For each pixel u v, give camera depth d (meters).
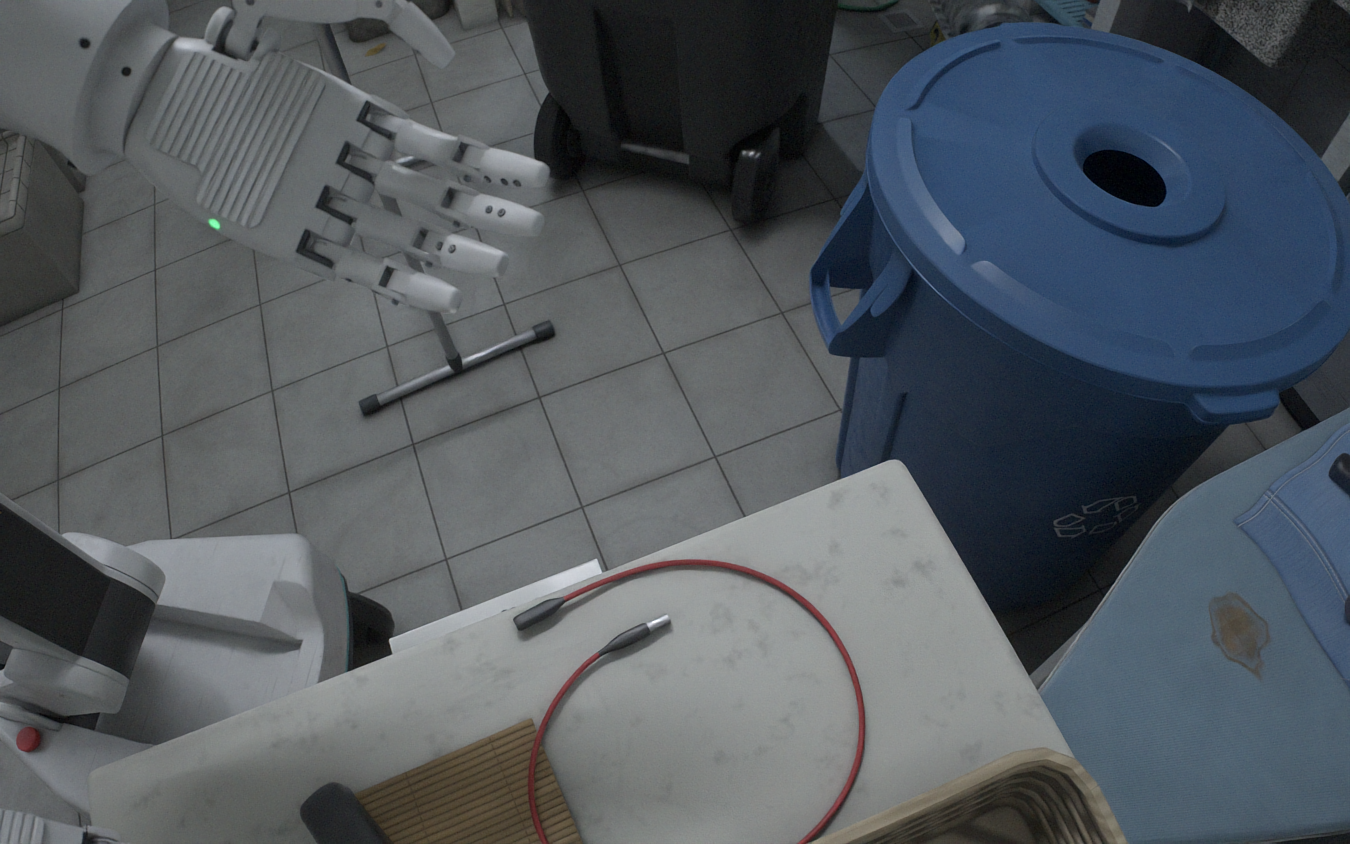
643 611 0.528
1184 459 1.135
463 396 1.898
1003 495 1.237
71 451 1.833
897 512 0.561
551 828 0.462
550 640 0.519
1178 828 0.677
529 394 1.900
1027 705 0.500
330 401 1.894
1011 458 1.152
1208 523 0.815
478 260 0.329
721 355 1.951
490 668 0.510
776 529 0.555
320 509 1.763
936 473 1.297
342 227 0.333
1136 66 1.153
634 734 0.492
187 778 0.471
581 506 1.769
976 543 1.392
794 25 1.686
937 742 0.490
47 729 1.149
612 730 0.493
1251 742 0.710
